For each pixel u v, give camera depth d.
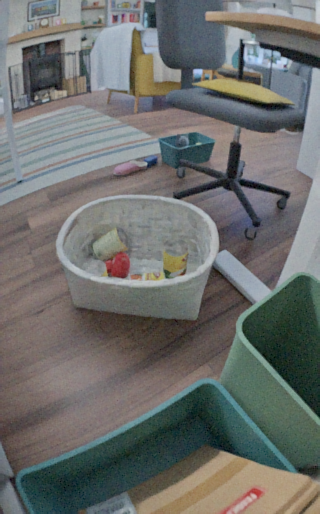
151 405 0.578
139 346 0.693
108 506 0.360
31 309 0.758
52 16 2.594
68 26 2.826
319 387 0.454
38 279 0.846
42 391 0.579
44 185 1.305
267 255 0.954
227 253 0.904
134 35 1.795
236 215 1.129
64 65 3.467
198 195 1.233
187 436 0.519
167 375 0.636
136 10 3.511
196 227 0.833
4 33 0.747
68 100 3.198
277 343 0.541
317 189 0.468
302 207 1.219
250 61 4.407
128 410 0.566
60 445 0.484
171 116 2.285
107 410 0.563
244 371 0.361
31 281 0.838
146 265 0.902
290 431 0.301
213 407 0.457
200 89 0.933
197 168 1.223
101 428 0.529
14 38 2.456
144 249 0.915
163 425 0.462
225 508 0.241
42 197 1.222
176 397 0.404
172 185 1.294
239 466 0.337
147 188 1.268
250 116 0.696
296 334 0.485
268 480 0.257
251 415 0.387
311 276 0.417
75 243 0.803
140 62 1.994
